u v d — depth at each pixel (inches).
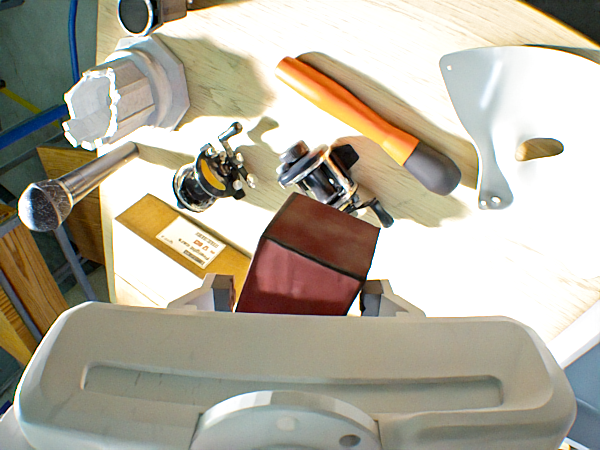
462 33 10.71
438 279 15.77
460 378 5.20
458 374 5.22
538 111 10.71
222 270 19.08
